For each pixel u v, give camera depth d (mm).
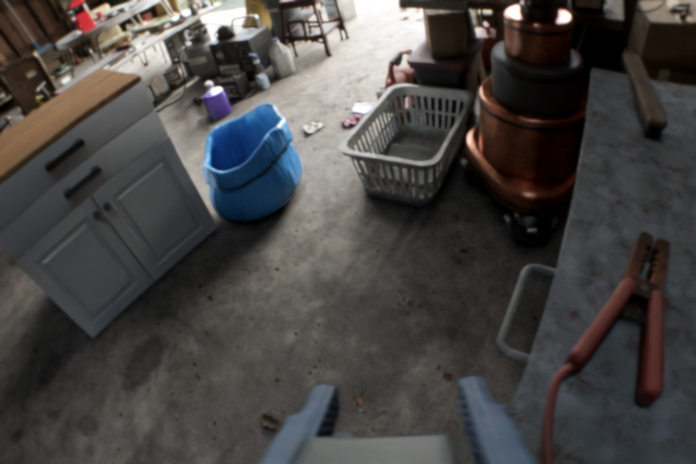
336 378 1236
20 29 5153
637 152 373
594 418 217
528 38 1021
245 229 1791
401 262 1498
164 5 3602
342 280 1495
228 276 1619
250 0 3251
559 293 287
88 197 1312
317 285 1502
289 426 147
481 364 1169
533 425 226
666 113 410
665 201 320
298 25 3140
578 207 339
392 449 71
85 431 1220
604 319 237
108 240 1438
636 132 395
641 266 259
